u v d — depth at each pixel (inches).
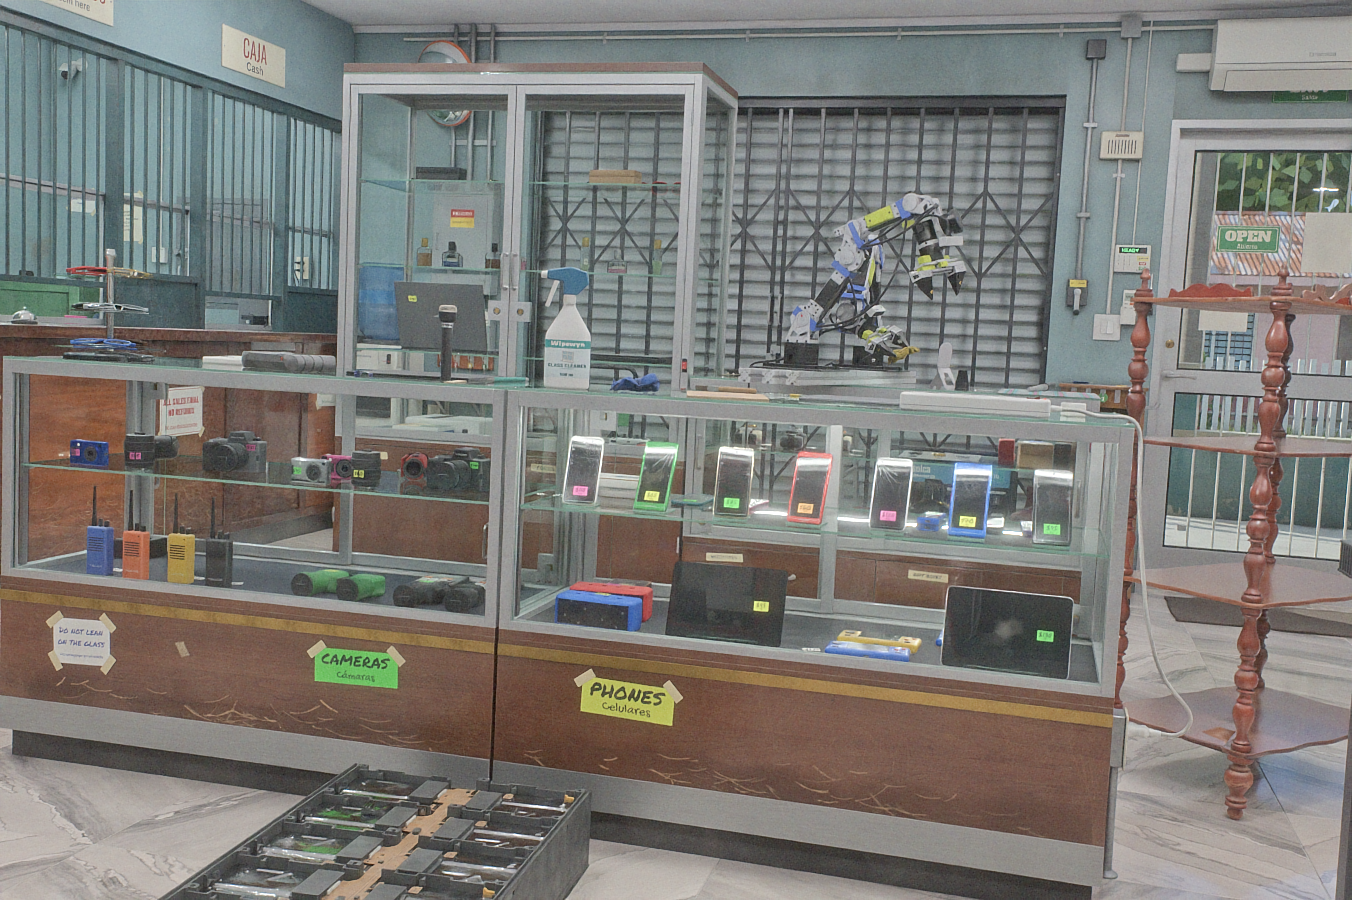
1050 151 247.48
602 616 110.93
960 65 242.59
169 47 218.05
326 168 277.48
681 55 256.07
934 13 240.10
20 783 118.61
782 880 104.65
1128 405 132.92
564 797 105.02
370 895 84.77
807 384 150.67
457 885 87.20
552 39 262.16
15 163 285.02
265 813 113.74
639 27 257.43
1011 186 249.81
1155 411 237.52
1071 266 239.79
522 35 264.27
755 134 261.79
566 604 111.96
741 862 107.80
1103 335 238.79
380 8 257.05
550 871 94.82
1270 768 140.52
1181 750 145.16
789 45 250.50
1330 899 107.17
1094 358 239.79
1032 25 238.90
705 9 244.76
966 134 251.16
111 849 104.98
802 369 153.00
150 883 99.07
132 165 213.76
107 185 209.83
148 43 213.08
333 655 115.26
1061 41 237.79
